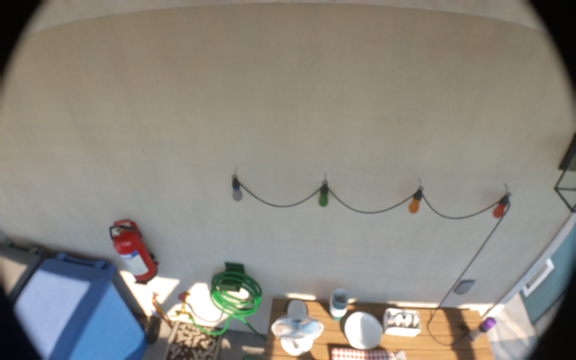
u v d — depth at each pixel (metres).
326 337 1.521
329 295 1.690
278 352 1.456
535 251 1.250
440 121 0.899
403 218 1.205
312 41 0.798
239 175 1.160
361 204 1.174
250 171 1.141
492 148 0.937
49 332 1.213
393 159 1.018
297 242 1.392
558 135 0.853
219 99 0.950
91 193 1.359
